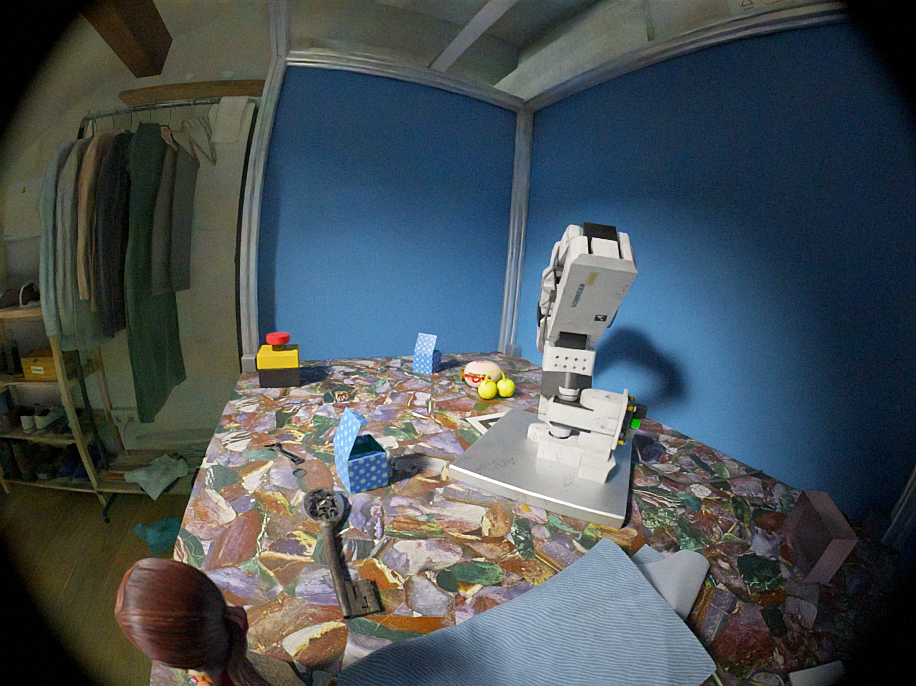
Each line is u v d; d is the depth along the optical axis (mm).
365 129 549
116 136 464
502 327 792
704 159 342
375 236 619
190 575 57
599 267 224
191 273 1054
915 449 104
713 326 367
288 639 117
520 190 704
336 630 132
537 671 110
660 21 672
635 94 418
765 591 131
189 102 672
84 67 382
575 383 316
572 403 312
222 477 241
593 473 283
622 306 513
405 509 255
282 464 286
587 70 466
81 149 413
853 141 145
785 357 272
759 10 161
